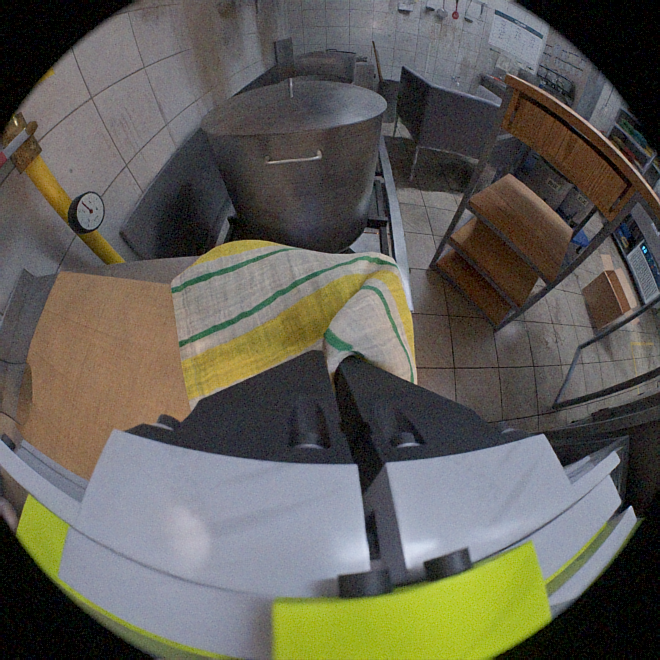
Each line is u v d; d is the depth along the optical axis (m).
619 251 1.367
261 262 0.174
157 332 0.158
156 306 0.166
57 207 0.201
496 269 0.898
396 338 0.122
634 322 0.714
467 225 0.995
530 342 1.028
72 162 0.224
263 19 0.664
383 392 0.066
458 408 0.058
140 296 0.171
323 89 0.393
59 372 0.144
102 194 0.333
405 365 0.119
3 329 0.144
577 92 1.145
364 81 1.221
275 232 0.569
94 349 0.153
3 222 0.118
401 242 0.766
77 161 0.235
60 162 0.196
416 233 1.297
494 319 1.015
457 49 1.074
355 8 0.879
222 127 0.349
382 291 0.131
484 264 0.907
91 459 0.117
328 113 0.342
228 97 0.718
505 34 0.672
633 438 0.378
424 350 1.038
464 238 0.962
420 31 1.004
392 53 1.304
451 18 0.759
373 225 0.767
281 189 0.444
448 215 1.363
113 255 0.351
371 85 1.244
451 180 1.523
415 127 1.165
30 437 0.114
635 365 0.884
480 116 0.921
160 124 0.429
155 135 0.431
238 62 0.670
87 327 0.162
